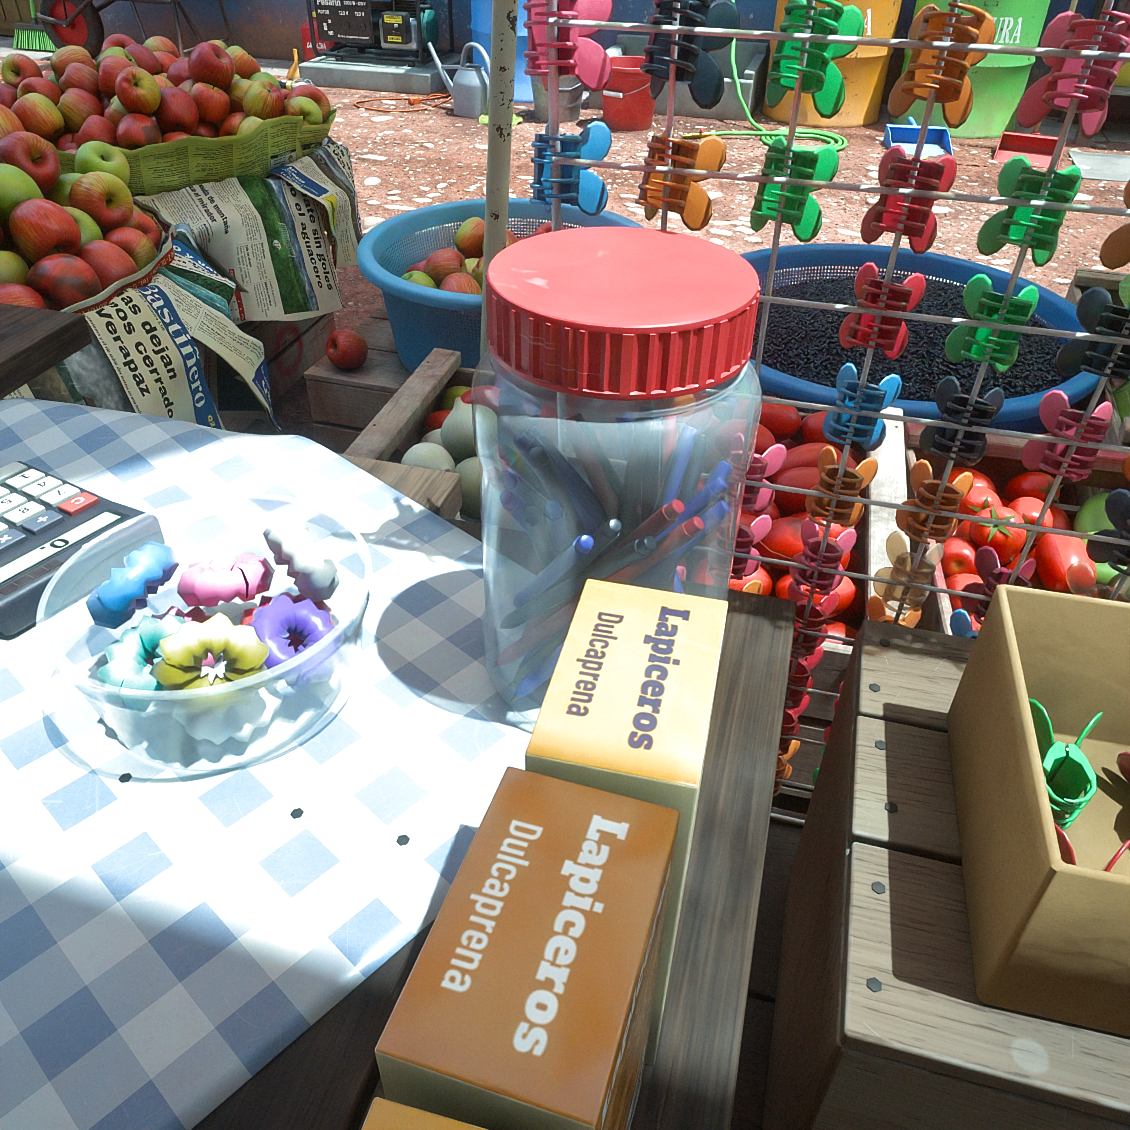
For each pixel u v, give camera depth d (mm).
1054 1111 335
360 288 2707
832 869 448
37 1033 331
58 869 383
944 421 453
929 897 386
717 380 344
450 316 1591
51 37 5185
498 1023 186
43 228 1131
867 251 1751
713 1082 322
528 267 362
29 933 361
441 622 506
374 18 4746
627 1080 230
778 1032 555
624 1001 190
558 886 211
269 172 1775
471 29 4574
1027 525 475
